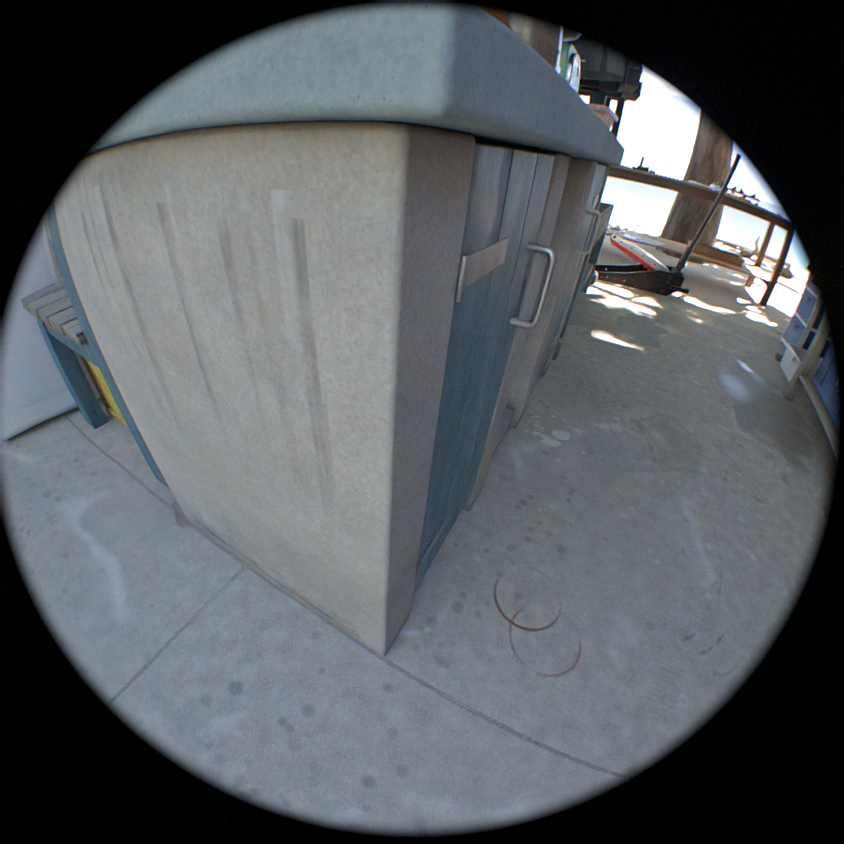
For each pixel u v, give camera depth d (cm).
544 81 22.1
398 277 21.7
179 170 25.1
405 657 65.9
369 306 23.6
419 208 20.6
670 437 123.4
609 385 147.6
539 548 86.4
